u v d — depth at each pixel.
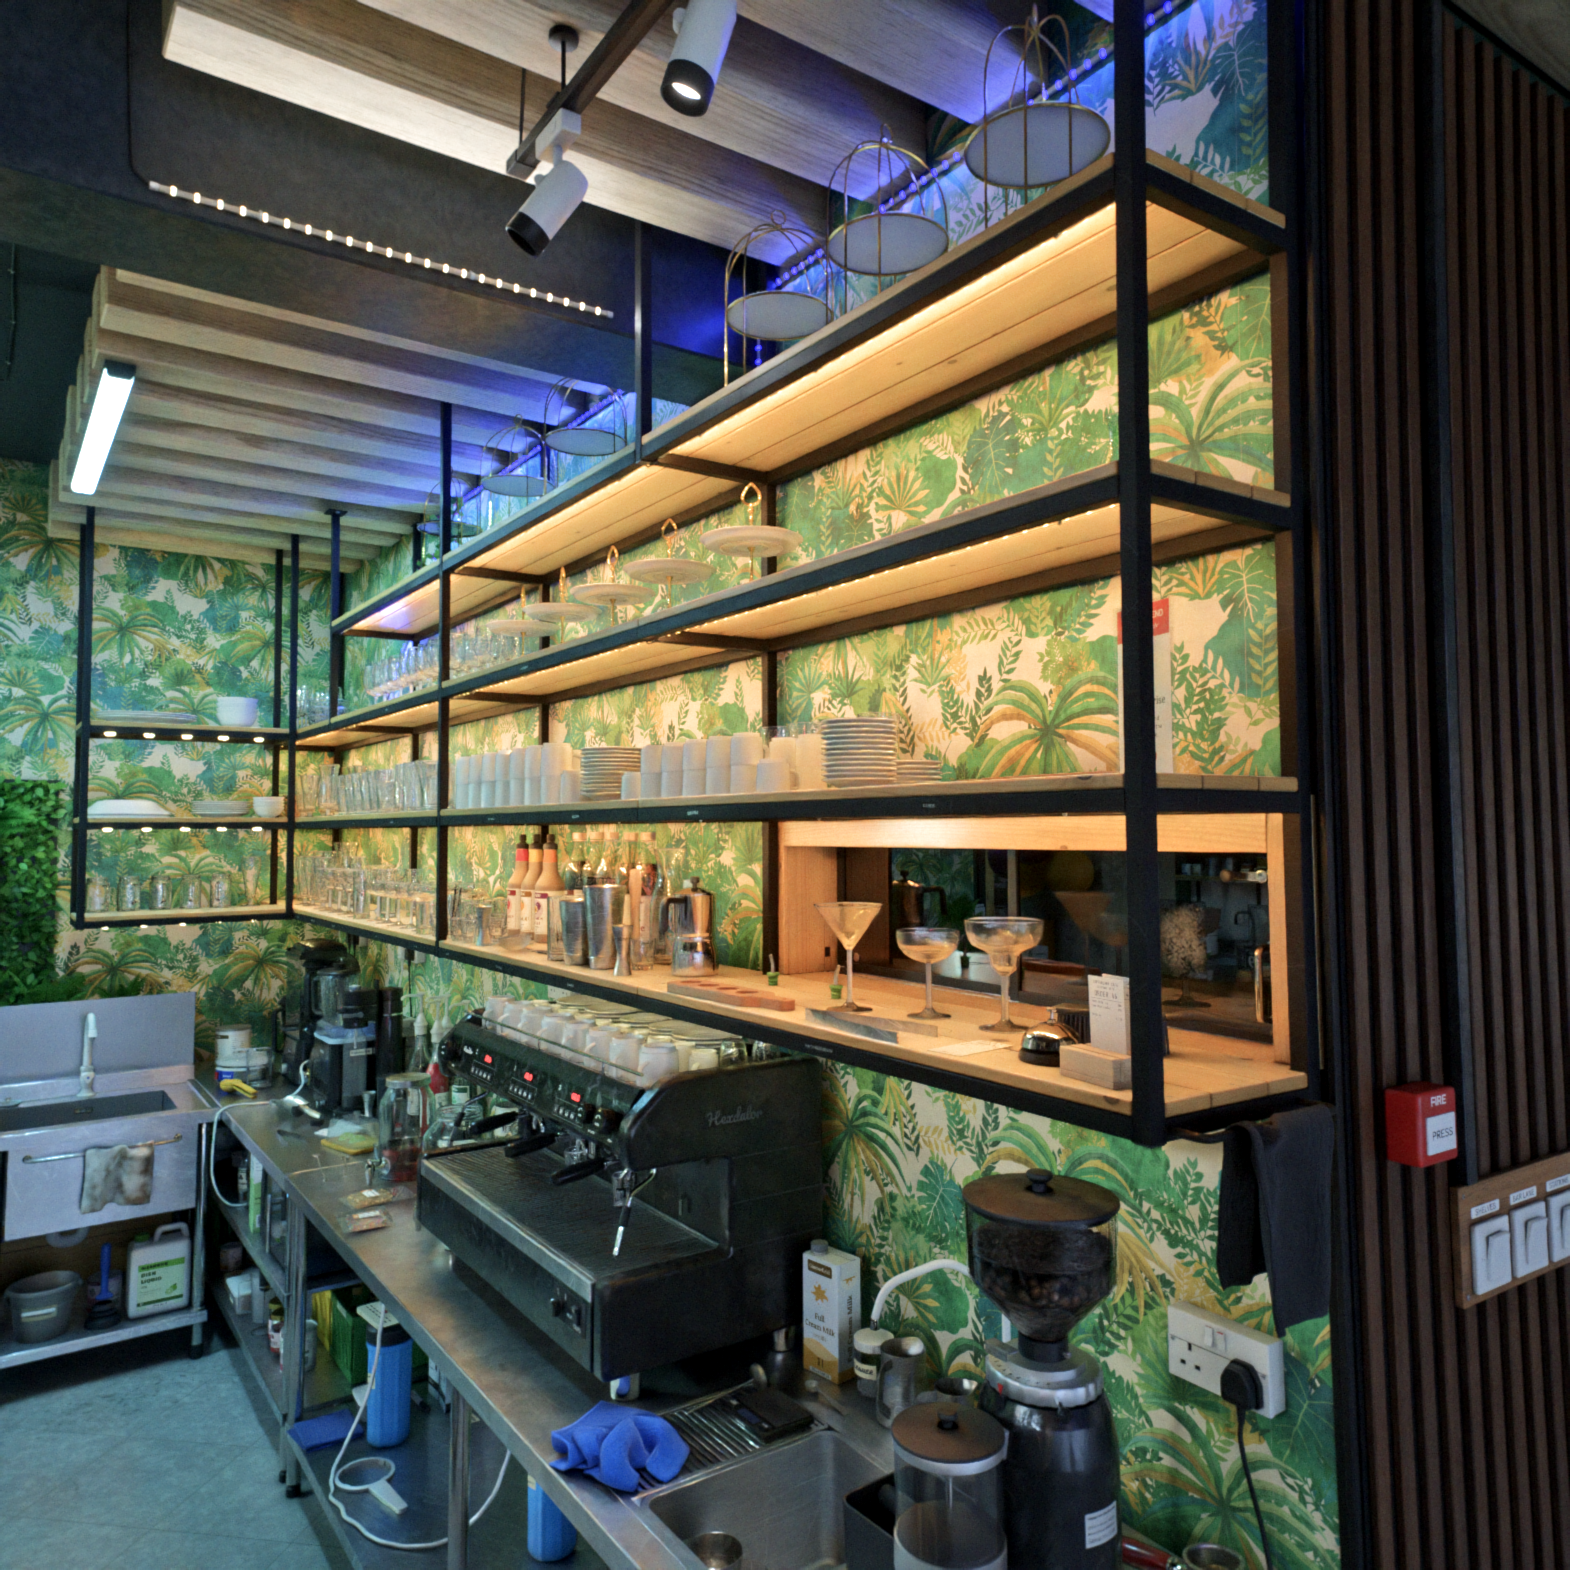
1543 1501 1.618
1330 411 1.480
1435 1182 1.513
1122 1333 1.668
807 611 2.096
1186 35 1.640
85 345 3.153
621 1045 2.166
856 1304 2.065
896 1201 2.076
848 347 1.739
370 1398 3.116
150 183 1.858
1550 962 1.718
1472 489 1.658
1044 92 1.838
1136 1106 1.256
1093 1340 1.710
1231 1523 1.522
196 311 2.699
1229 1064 1.454
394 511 4.398
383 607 3.726
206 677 5.045
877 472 2.175
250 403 3.290
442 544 3.219
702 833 2.667
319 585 5.325
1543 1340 1.663
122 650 4.873
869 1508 1.522
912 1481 1.564
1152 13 1.689
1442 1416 1.502
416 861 4.344
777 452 2.294
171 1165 4.034
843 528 2.256
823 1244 2.091
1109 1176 1.692
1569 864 1.768
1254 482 1.529
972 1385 1.841
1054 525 1.517
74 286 3.219
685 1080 2.017
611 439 2.811
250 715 4.622
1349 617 1.462
